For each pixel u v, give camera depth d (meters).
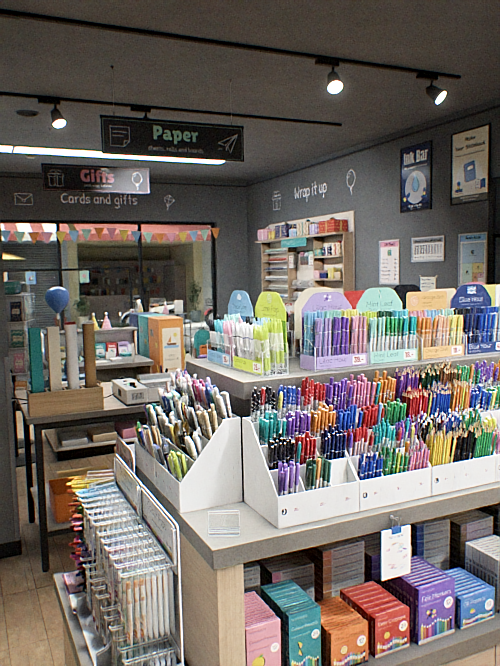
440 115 5.513
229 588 1.518
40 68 4.029
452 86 4.631
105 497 1.940
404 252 6.144
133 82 4.367
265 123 5.672
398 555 1.687
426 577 1.883
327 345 1.926
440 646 1.823
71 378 3.509
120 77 4.249
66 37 3.511
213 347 2.131
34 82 4.319
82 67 4.027
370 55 3.917
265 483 1.640
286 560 1.973
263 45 3.703
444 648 1.816
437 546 2.168
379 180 6.436
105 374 6.224
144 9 3.160
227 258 9.371
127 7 3.132
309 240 7.737
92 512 1.823
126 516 1.872
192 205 9.071
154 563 1.572
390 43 3.715
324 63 3.908
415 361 2.062
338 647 1.708
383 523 1.683
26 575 3.487
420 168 5.848
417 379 1.930
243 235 9.450
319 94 4.768
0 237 3.560
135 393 3.630
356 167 6.790
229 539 1.531
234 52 3.811
